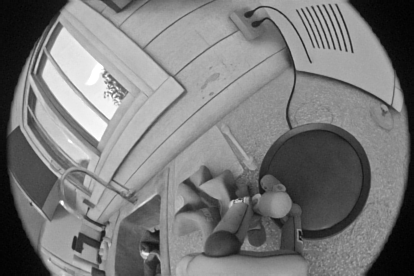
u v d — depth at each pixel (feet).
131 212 1.454
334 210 0.241
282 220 0.297
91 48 0.605
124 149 1.296
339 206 0.232
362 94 0.287
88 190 1.632
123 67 0.842
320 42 0.376
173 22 0.704
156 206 1.411
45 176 0.834
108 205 1.997
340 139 0.350
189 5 0.602
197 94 1.202
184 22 0.726
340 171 0.296
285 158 0.541
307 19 0.293
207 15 0.709
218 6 0.645
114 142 1.270
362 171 0.204
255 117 0.974
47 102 0.542
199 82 1.132
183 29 0.774
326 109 0.520
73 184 1.425
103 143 1.342
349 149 0.293
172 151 1.540
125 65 0.837
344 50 0.229
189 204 0.802
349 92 0.392
